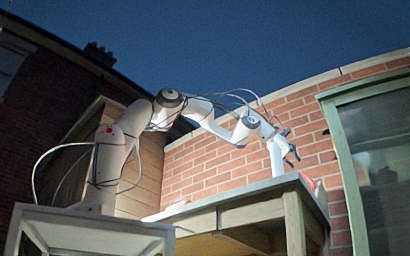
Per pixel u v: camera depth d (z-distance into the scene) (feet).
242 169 4.786
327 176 3.545
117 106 5.545
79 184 5.075
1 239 9.505
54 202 6.397
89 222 1.836
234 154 4.999
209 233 3.035
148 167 6.223
